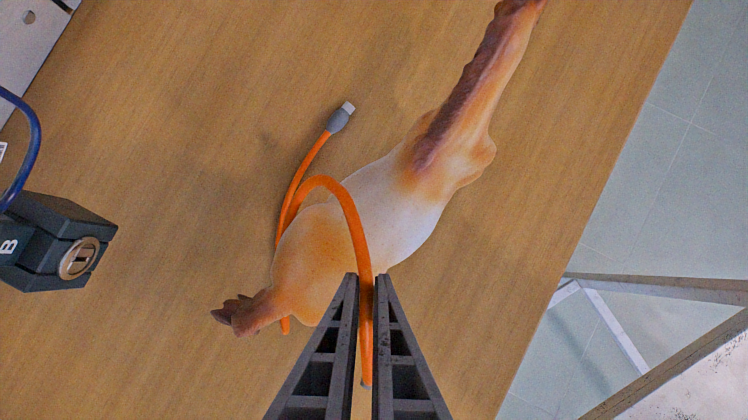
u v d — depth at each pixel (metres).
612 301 1.127
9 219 0.220
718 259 1.135
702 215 1.147
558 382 1.108
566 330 1.121
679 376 0.468
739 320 0.495
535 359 1.114
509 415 1.101
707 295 0.611
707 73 1.187
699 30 1.200
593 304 1.000
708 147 1.166
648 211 1.150
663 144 1.168
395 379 0.110
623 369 1.109
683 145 1.167
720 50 1.193
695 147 1.166
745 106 1.176
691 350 0.495
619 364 1.111
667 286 0.687
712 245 1.139
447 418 0.091
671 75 1.188
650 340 1.116
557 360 1.113
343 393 0.098
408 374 0.110
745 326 0.476
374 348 0.116
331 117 0.331
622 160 1.165
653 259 1.137
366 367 0.169
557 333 1.120
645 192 1.155
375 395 0.099
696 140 1.168
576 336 1.119
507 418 1.100
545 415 1.100
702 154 1.164
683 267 1.134
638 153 1.166
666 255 1.138
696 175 1.158
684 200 1.152
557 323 1.123
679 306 1.124
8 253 0.212
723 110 1.176
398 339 0.126
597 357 1.113
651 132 1.172
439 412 0.093
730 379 0.468
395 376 0.110
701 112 1.176
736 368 0.469
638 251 1.140
